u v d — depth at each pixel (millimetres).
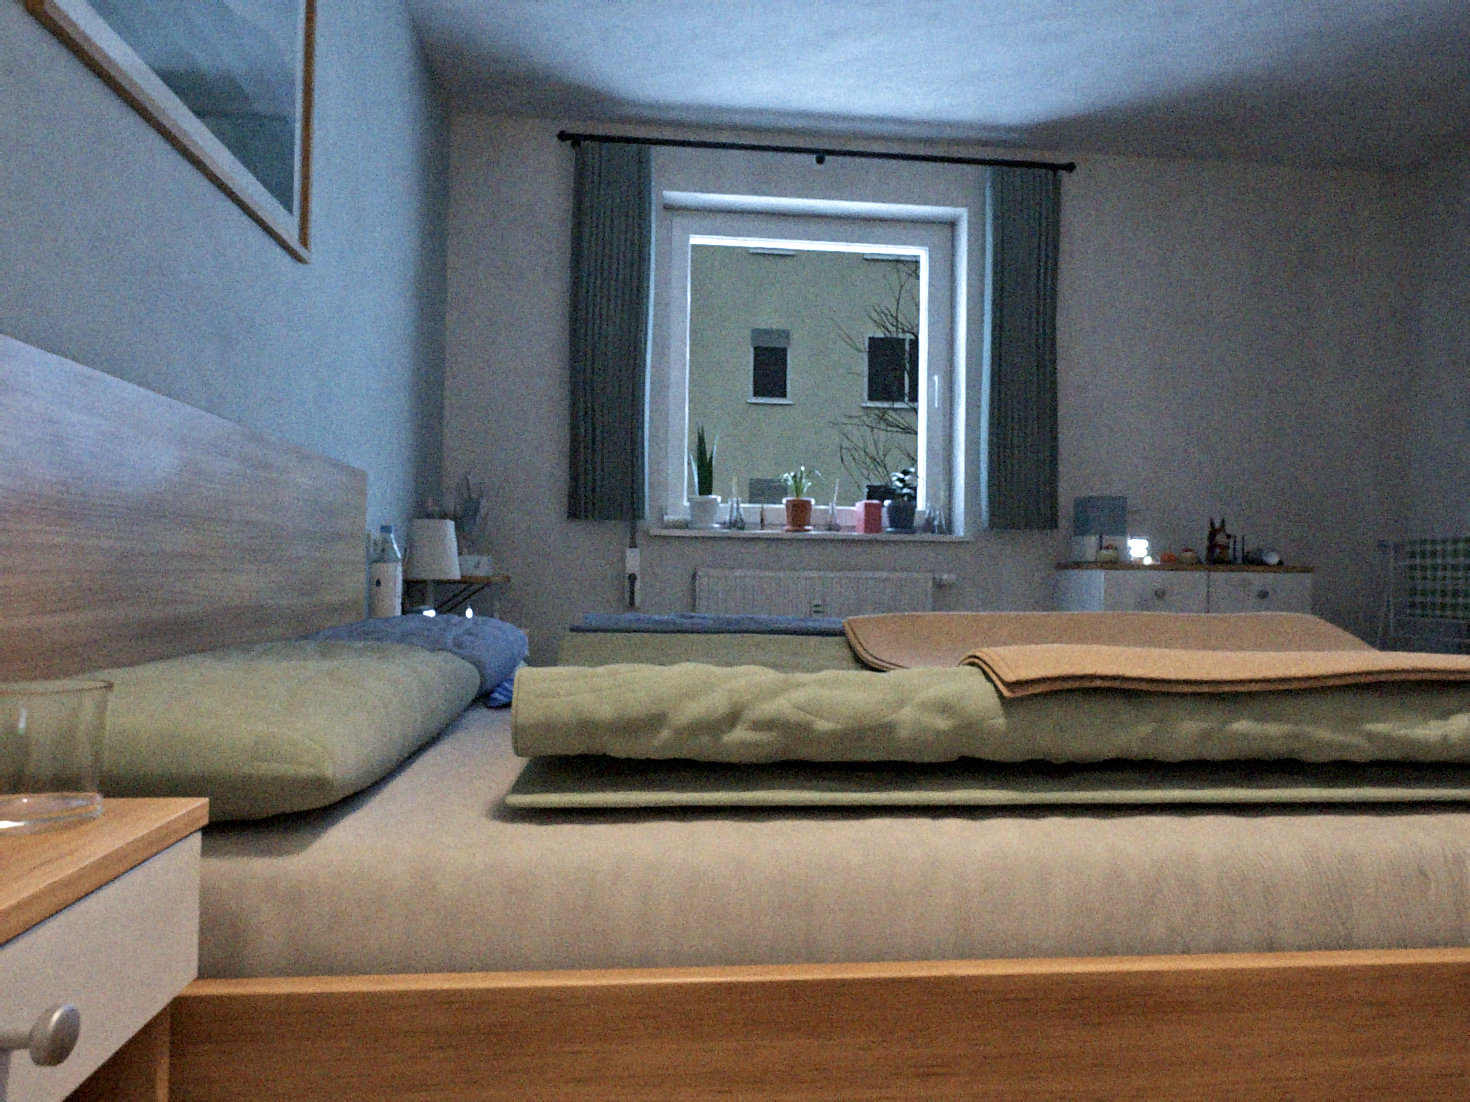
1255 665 997
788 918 851
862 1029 801
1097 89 3326
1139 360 3832
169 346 1465
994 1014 813
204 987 758
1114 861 895
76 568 1154
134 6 1330
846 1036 800
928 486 3885
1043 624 1554
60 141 1181
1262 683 982
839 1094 798
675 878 850
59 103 1178
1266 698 1007
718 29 2998
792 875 861
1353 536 3912
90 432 1178
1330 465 3907
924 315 3916
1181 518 3838
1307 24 2919
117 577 1246
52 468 1103
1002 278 3655
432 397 3349
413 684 1143
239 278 1716
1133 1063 825
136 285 1366
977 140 3727
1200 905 891
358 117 2417
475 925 823
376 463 2643
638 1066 782
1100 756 990
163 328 1445
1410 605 3416
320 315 2156
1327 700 1004
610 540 3607
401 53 2834
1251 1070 836
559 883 840
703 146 3552
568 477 3595
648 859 857
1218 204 3877
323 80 2148
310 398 2100
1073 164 3683
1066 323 3803
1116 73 3219
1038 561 3775
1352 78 3226
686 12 2910
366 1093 760
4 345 1016
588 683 932
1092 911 878
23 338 1117
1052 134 3667
